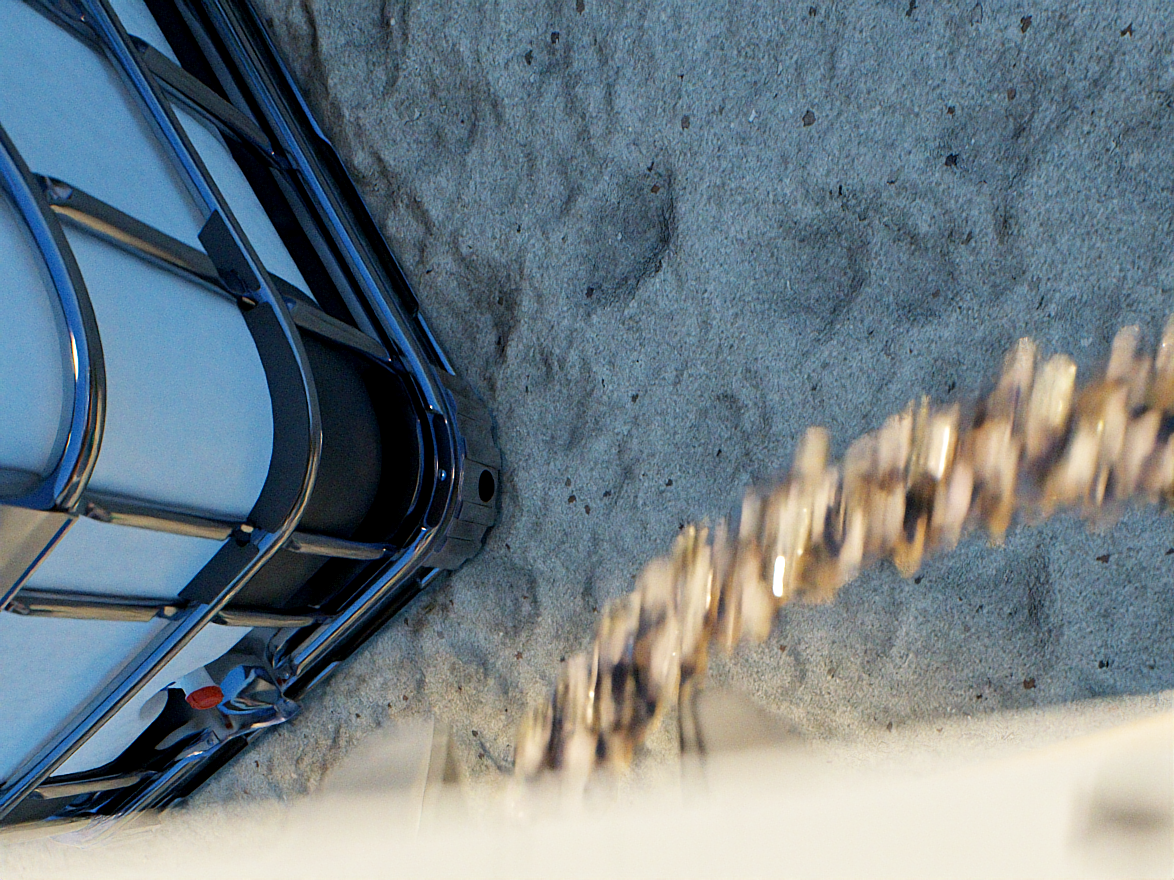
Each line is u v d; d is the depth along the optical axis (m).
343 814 0.094
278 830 0.055
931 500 0.106
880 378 0.974
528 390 1.135
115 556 0.904
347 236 1.060
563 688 0.108
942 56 0.904
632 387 1.081
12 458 0.750
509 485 1.175
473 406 1.114
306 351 0.945
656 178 1.023
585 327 1.089
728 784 0.055
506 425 1.158
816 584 0.118
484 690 1.267
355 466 1.006
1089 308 0.895
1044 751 0.054
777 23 0.951
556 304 1.097
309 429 0.890
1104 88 0.865
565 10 1.027
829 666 1.060
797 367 1.003
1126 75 0.858
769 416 1.026
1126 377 0.096
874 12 0.919
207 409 0.843
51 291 0.700
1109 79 0.862
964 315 0.934
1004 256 0.912
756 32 0.960
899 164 0.932
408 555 1.126
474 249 1.123
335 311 1.110
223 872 0.052
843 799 0.053
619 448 1.104
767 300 1.002
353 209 1.165
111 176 0.830
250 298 0.882
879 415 0.981
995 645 0.985
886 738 1.053
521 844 0.052
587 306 1.082
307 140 1.180
